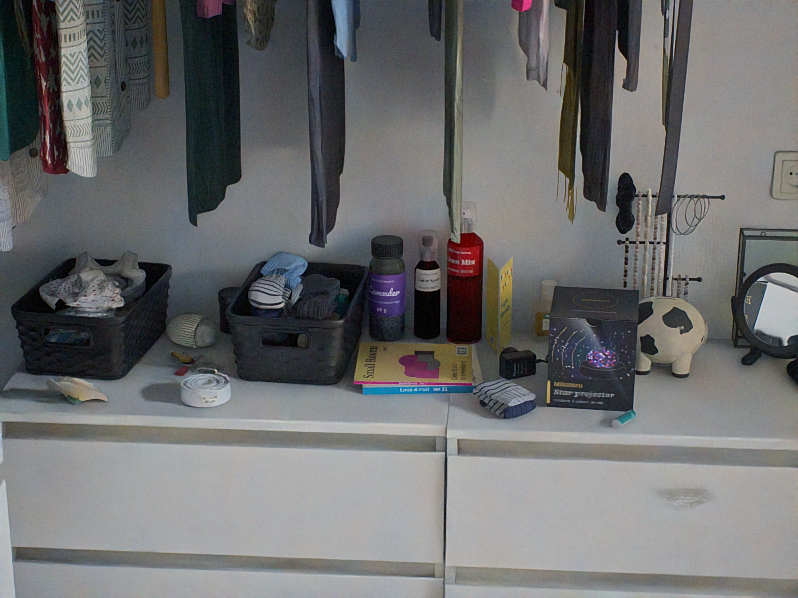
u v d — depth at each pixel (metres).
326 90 2.479
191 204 2.440
